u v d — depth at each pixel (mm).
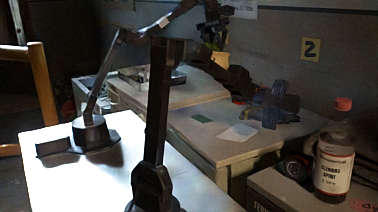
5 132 3313
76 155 1108
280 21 1478
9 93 3777
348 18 1196
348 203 762
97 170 1012
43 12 3708
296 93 1492
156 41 630
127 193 894
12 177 2507
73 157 1095
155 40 628
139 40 1088
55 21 3802
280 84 947
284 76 1532
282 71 1536
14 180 2464
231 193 1045
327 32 1284
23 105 3898
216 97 1602
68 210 833
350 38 1207
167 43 596
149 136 654
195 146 1082
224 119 1271
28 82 3848
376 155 790
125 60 3410
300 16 1377
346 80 1260
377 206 748
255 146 1053
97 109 2110
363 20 1150
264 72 1643
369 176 808
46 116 1891
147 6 2650
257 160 1051
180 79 1697
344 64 1252
